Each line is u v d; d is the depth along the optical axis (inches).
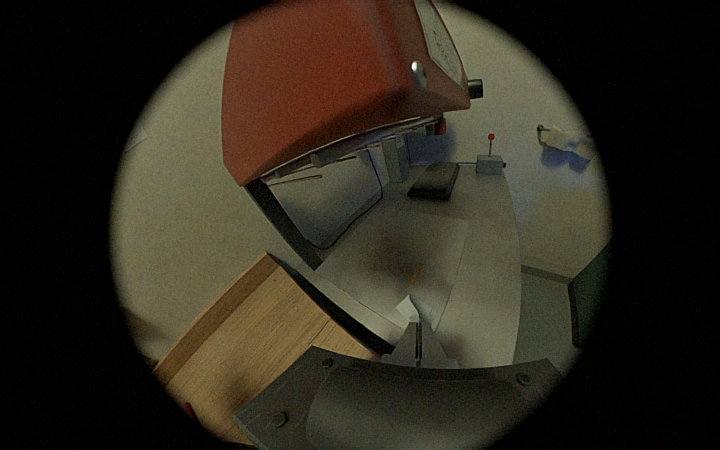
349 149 4.02
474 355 6.17
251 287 13.12
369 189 26.26
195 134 7.07
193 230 8.83
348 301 12.13
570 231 17.23
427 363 2.53
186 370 6.70
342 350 7.20
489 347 6.11
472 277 10.00
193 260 9.09
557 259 22.14
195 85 5.37
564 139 9.93
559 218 18.26
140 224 5.26
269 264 14.38
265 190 10.42
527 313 23.94
